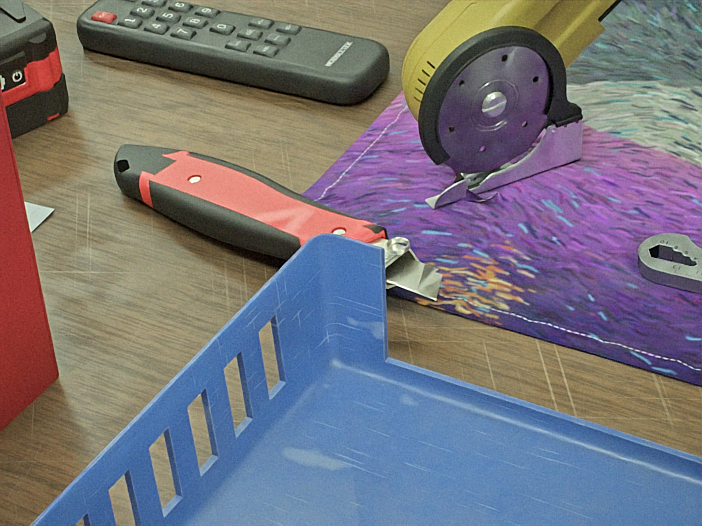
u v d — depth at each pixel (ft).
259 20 3.162
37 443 2.415
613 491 2.251
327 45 3.090
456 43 2.693
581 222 2.723
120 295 2.663
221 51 3.102
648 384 2.426
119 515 2.296
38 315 2.444
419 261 2.674
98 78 3.166
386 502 2.262
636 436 2.347
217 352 2.225
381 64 3.054
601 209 2.746
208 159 2.829
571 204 2.762
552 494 2.254
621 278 2.608
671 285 2.580
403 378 2.434
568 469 2.287
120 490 2.332
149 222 2.807
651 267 2.582
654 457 2.276
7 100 2.989
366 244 2.355
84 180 2.913
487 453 2.321
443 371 2.476
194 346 2.556
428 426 2.369
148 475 2.152
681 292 2.573
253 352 2.299
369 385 2.442
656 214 2.726
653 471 2.274
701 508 2.218
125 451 2.100
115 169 2.857
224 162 2.815
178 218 2.760
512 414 2.363
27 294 2.412
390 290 2.623
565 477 2.276
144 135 3.008
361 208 2.792
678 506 2.223
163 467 2.361
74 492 2.030
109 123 3.045
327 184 2.851
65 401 2.480
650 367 2.449
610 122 2.936
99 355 2.554
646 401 2.399
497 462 2.306
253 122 3.017
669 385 2.421
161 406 2.144
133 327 2.600
